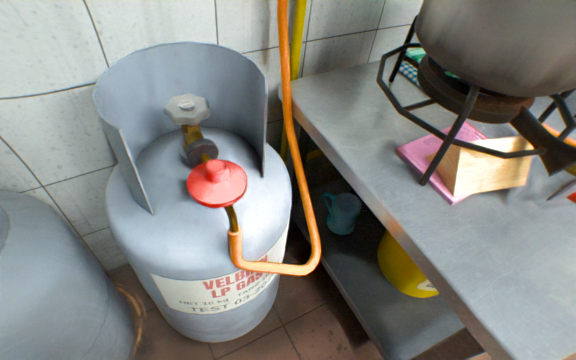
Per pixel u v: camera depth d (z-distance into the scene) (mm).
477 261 457
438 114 671
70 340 525
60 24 479
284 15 567
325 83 708
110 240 875
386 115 653
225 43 629
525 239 488
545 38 378
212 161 403
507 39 390
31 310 436
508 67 408
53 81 527
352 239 920
